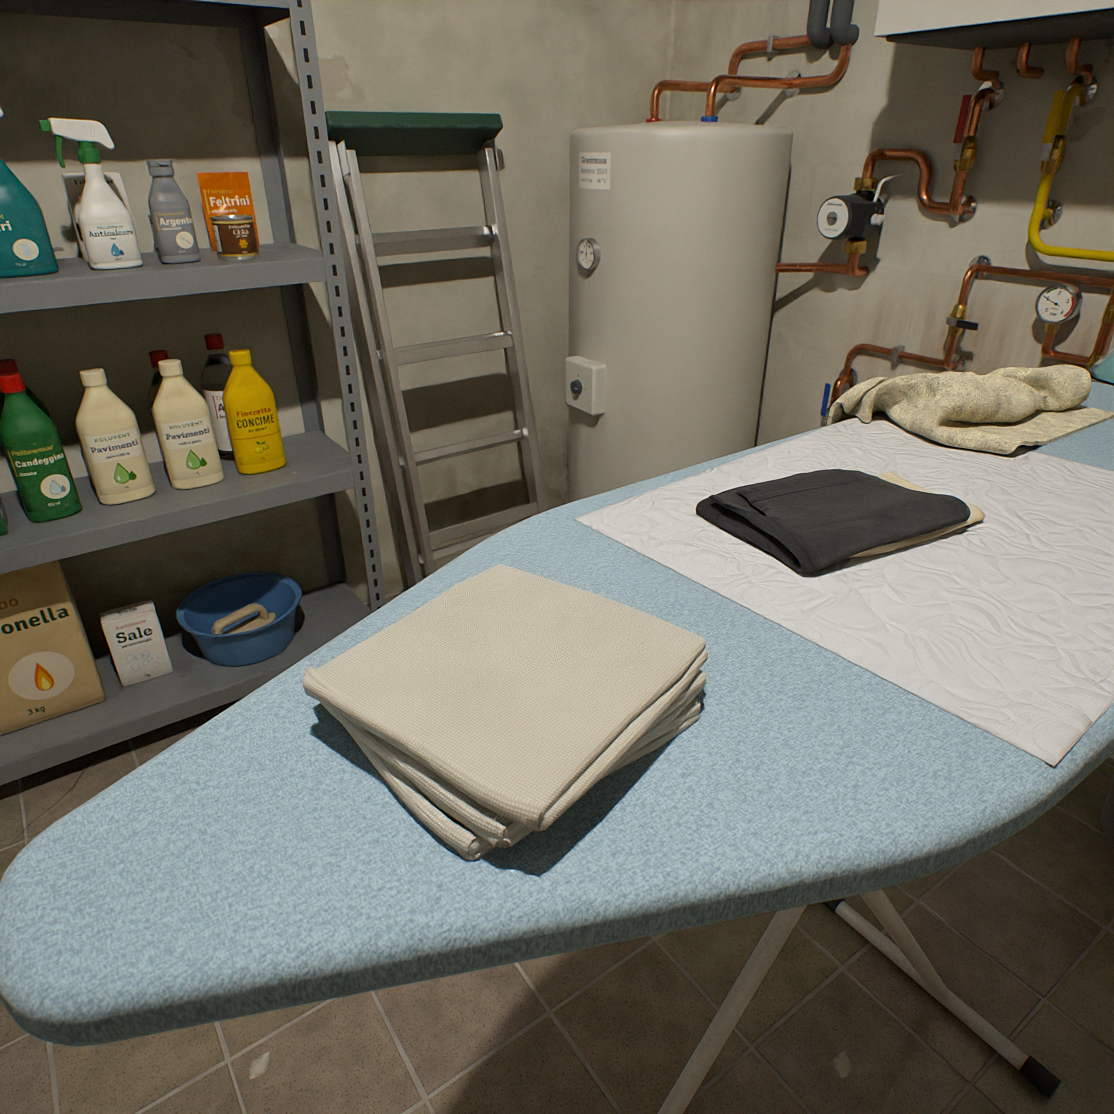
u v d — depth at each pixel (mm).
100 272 1275
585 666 364
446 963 285
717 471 667
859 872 312
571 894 294
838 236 1614
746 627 454
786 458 693
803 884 308
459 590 427
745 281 1692
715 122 1646
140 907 290
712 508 577
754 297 1730
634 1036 1099
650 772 350
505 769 306
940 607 471
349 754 362
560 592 425
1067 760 358
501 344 1828
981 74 1386
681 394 1772
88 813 331
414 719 329
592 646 378
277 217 1625
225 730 377
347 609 1927
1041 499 611
